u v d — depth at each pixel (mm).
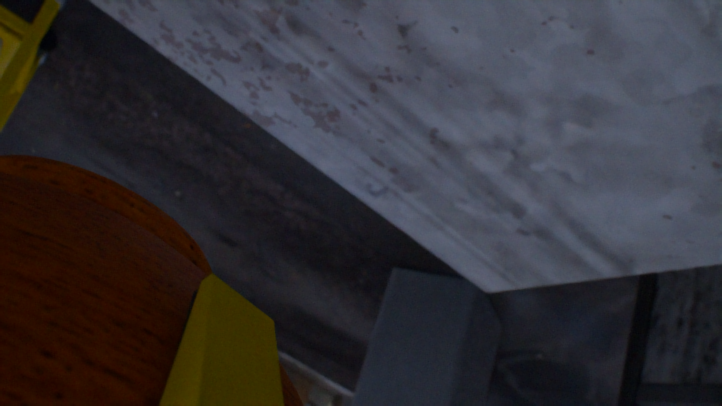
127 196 115
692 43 252
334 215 2513
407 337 2501
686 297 1181
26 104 2680
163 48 382
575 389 3113
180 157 2576
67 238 85
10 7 2118
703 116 279
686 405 1088
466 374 2446
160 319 84
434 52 305
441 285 2544
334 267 2936
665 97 278
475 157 361
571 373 2967
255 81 376
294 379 4770
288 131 408
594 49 271
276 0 315
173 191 2878
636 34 257
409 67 320
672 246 363
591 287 2264
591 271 416
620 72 276
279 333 4142
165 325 83
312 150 416
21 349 70
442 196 406
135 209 115
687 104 277
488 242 433
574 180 346
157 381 77
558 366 2954
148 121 2424
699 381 1095
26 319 72
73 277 80
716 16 239
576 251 403
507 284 472
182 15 350
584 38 268
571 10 259
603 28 261
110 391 72
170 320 85
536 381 3211
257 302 3771
